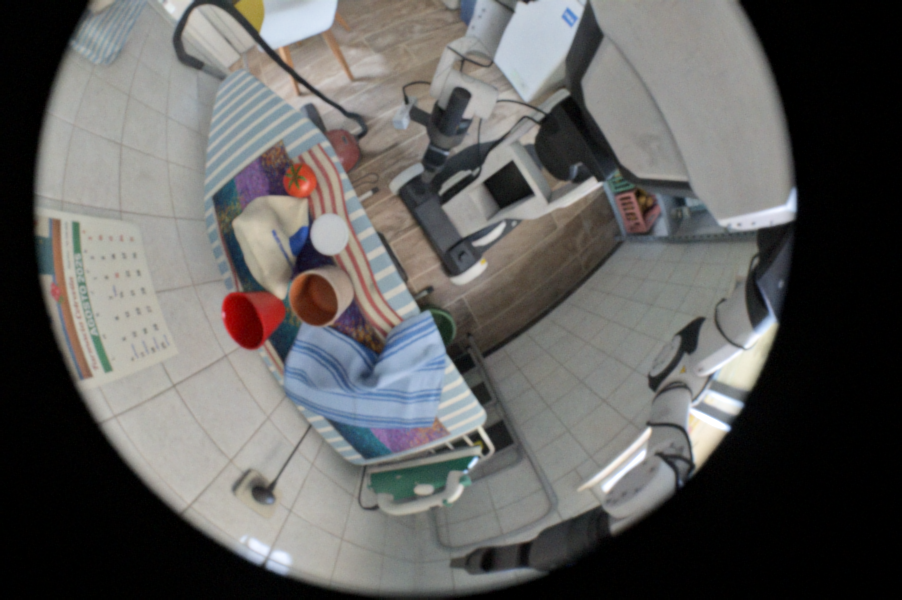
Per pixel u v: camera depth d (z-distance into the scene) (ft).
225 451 0.477
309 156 1.290
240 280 1.208
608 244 4.007
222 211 1.254
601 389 1.541
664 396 0.373
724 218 0.206
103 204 0.448
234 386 0.891
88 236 0.291
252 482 0.420
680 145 0.307
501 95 4.334
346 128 4.256
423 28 4.528
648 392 0.997
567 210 4.087
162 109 1.116
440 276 3.974
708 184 0.247
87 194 0.316
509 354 3.339
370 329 1.186
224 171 1.289
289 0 2.973
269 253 1.030
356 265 1.226
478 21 1.054
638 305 2.172
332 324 1.187
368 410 1.117
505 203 1.755
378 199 4.114
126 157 0.684
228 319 0.930
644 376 1.208
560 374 2.220
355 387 0.983
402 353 1.096
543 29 2.653
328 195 1.265
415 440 1.093
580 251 3.999
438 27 4.533
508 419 1.829
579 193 1.145
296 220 1.225
